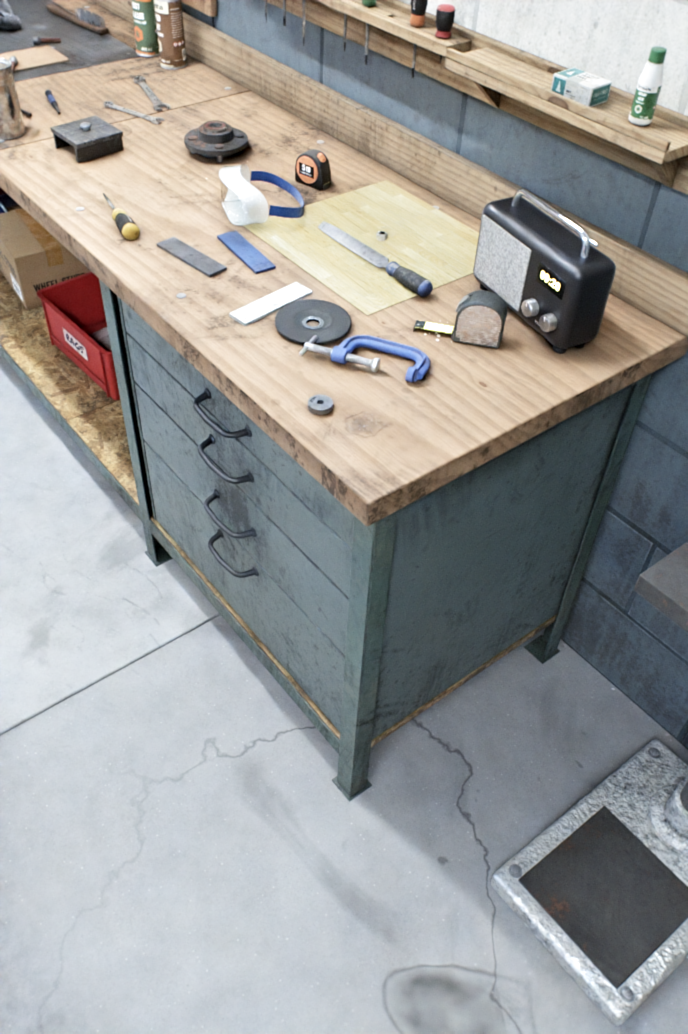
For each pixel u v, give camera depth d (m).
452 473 1.243
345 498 1.199
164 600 2.180
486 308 1.368
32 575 2.222
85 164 1.840
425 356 1.368
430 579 1.482
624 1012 1.516
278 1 1.941
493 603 1.714
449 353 1.403
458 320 1.396
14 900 1.661
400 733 1.940
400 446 1.239
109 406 2.454
